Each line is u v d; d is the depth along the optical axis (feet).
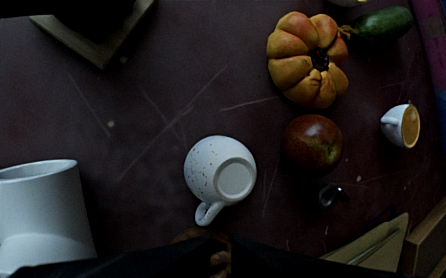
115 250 0.698
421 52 1.243
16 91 0.528
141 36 0.649
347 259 1.033
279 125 0.869
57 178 0.441
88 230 0.538
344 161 1.030
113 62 0.630
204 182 0.652
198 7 0.699
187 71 0.717
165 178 0.735
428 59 1.235
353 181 1.075
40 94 0.559
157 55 0.675
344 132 1.007
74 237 0.473
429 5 1.038
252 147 0.837
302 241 0.996
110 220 0.683
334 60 0.808
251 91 0.808
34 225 0.397
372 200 1.165
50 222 0.422
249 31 0.776
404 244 1.426
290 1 0.822
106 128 0.648
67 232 0.456
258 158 0.852
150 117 0.694
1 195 0.364
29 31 0.516
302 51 0.731
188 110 0.735
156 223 0.741
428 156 1.407
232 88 0.781
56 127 0.590
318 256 1.055
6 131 0.530
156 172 0.722
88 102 0.618
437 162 1.496
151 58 0.670
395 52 1.116
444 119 1.332
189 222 0.784
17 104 0.534
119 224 0.695
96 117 0.633
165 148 0.723
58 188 0.442
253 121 0.826
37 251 0.352
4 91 0.513
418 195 1.412
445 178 1.620
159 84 0.690
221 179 0.649
